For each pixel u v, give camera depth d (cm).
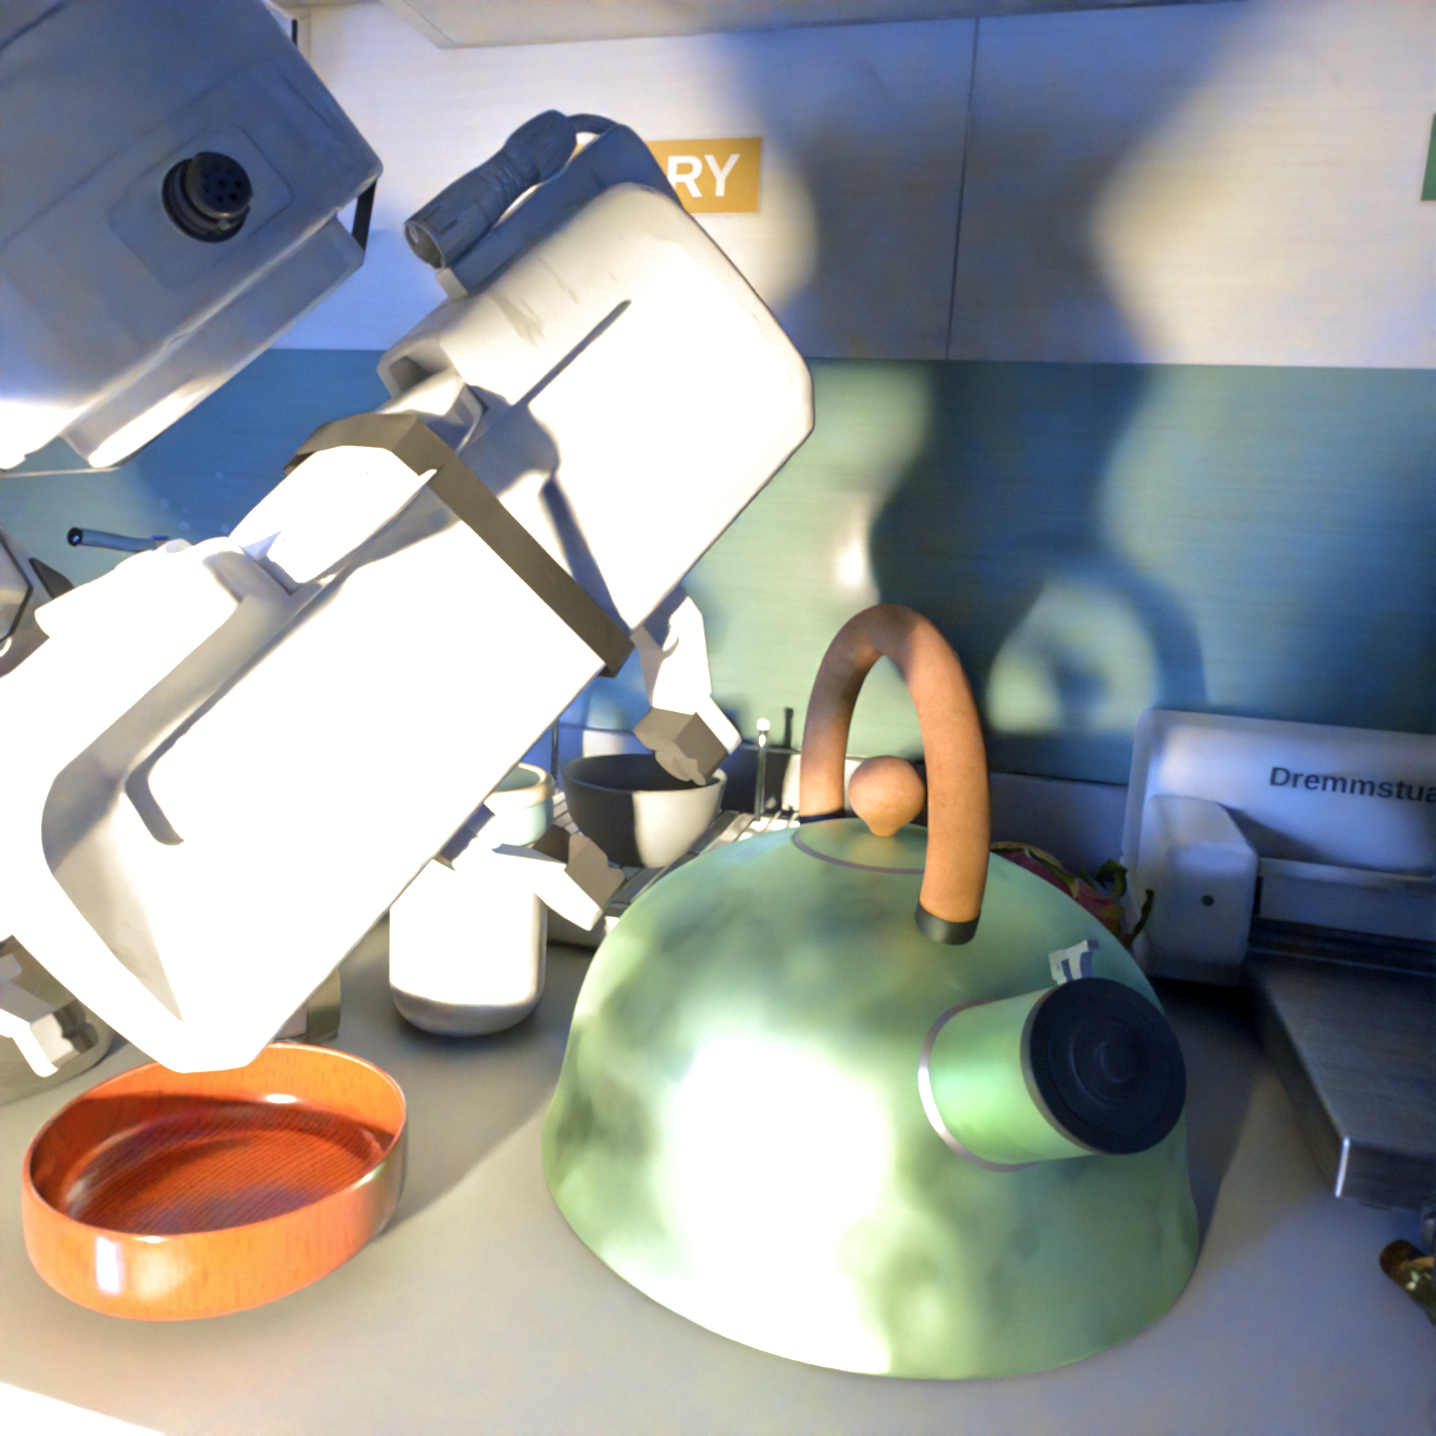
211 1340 34.1
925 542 83.6
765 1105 35.3
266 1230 33.6
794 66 81.5
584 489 23.4
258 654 20.2
